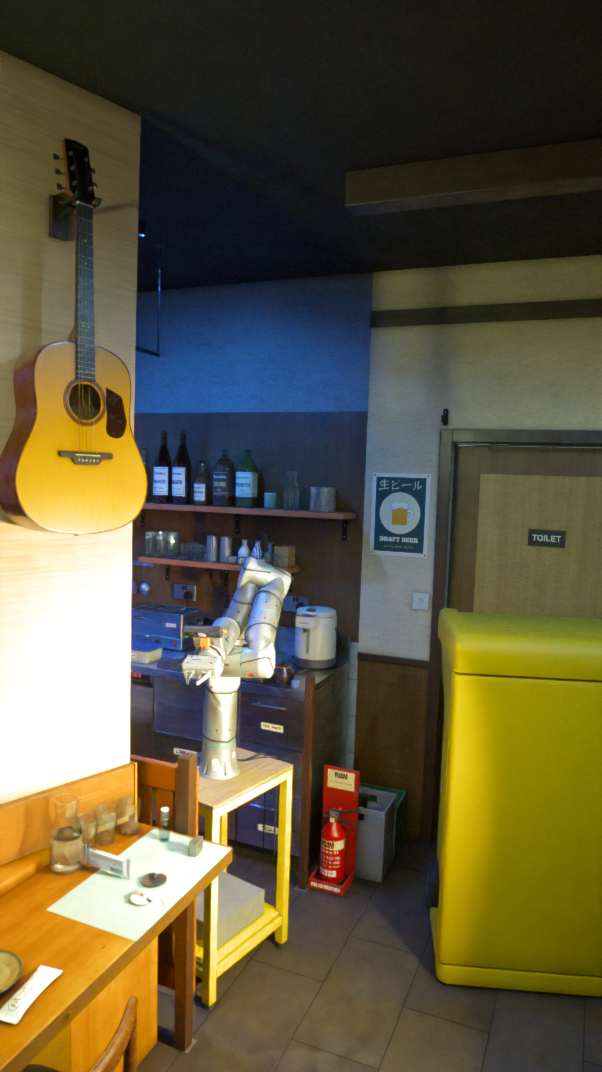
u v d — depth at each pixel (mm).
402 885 3214
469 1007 2451
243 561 3724
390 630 3633
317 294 3676
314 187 2546
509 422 3346
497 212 2714
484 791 2501
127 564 2155
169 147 2265
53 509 1774
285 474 3807
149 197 2684
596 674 2439
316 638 3500
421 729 3600
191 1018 2236
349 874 3213
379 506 3615
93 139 1955
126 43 1710
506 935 2522
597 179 2113
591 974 2498
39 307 1879
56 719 2012
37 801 1956
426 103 1947
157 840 2110
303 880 3147
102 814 2126
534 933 2511
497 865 2511
